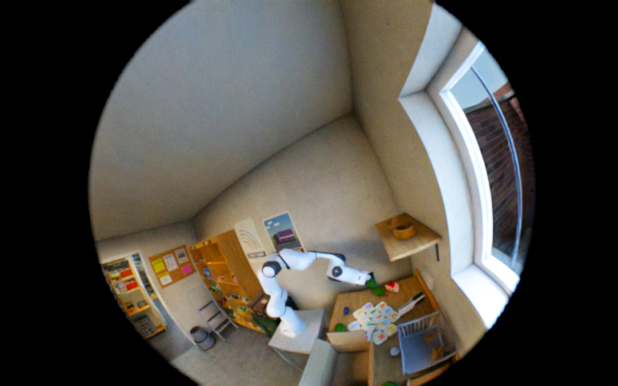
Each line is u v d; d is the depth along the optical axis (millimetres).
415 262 751
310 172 1128
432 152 299
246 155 1006
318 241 1152
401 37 128
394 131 469
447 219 292
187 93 282
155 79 136
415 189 492
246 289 1262
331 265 697
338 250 1096
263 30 210
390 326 438
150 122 249
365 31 202
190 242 1889
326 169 1081
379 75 324
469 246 251
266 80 432
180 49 120
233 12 106
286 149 1189
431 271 467
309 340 532
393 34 138
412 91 282
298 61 390
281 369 617
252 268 1502
